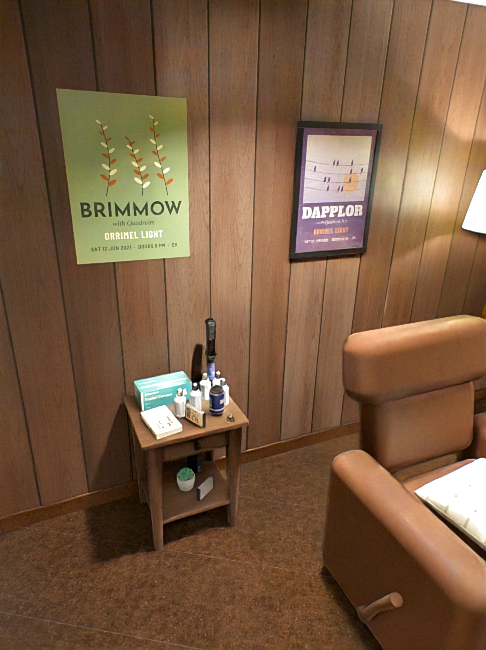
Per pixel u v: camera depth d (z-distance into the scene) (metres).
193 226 1.926
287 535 2.076
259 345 2.288
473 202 2.261
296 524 2.136
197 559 1.949
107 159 1.698
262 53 1.794
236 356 2.254
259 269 2.132
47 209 1.678
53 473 2.071
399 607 1.426
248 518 2.162
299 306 2.304
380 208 2.294
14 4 1.442
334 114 2.009
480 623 1.193
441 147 2.315
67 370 1.925
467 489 1.538
